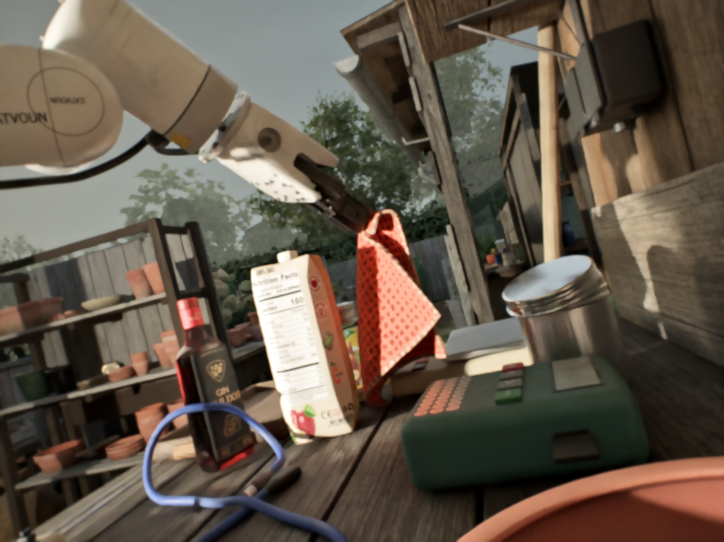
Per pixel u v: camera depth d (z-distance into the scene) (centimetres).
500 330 67.8
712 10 39.3
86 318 250.0
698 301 47.4
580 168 358.9
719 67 40.1
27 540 39.9
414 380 61.6
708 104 43.2
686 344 53.6
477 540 18.2
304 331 54.3
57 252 245.2
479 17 73.6
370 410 61.8
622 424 31.1
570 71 60.3
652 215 53.6
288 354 54.5
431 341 56.5
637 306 68.5
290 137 47.0
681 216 46.2
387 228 57.5
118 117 36.9
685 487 19.6
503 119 521.7
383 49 238.8
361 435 53.0
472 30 73.6
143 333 275.4
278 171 47.0
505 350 58.8
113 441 270.5
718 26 39.0
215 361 55.0
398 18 217.2
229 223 4209.4
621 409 31.2
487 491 34.2
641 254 60.8
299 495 41.7
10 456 256.3
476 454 33.7
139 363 242.5
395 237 56.8
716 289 42.9
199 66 43.9
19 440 306.5
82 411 289.1
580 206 370.6
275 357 55.1
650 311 63.2
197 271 262.6
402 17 209.4
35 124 33.4
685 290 49.9
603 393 31.9
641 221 57.6
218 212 4326.9
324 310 54.8
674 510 19.4
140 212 4070.3
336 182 49.5
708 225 41.3
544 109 86.9
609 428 31.4
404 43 207.6
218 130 49.0
